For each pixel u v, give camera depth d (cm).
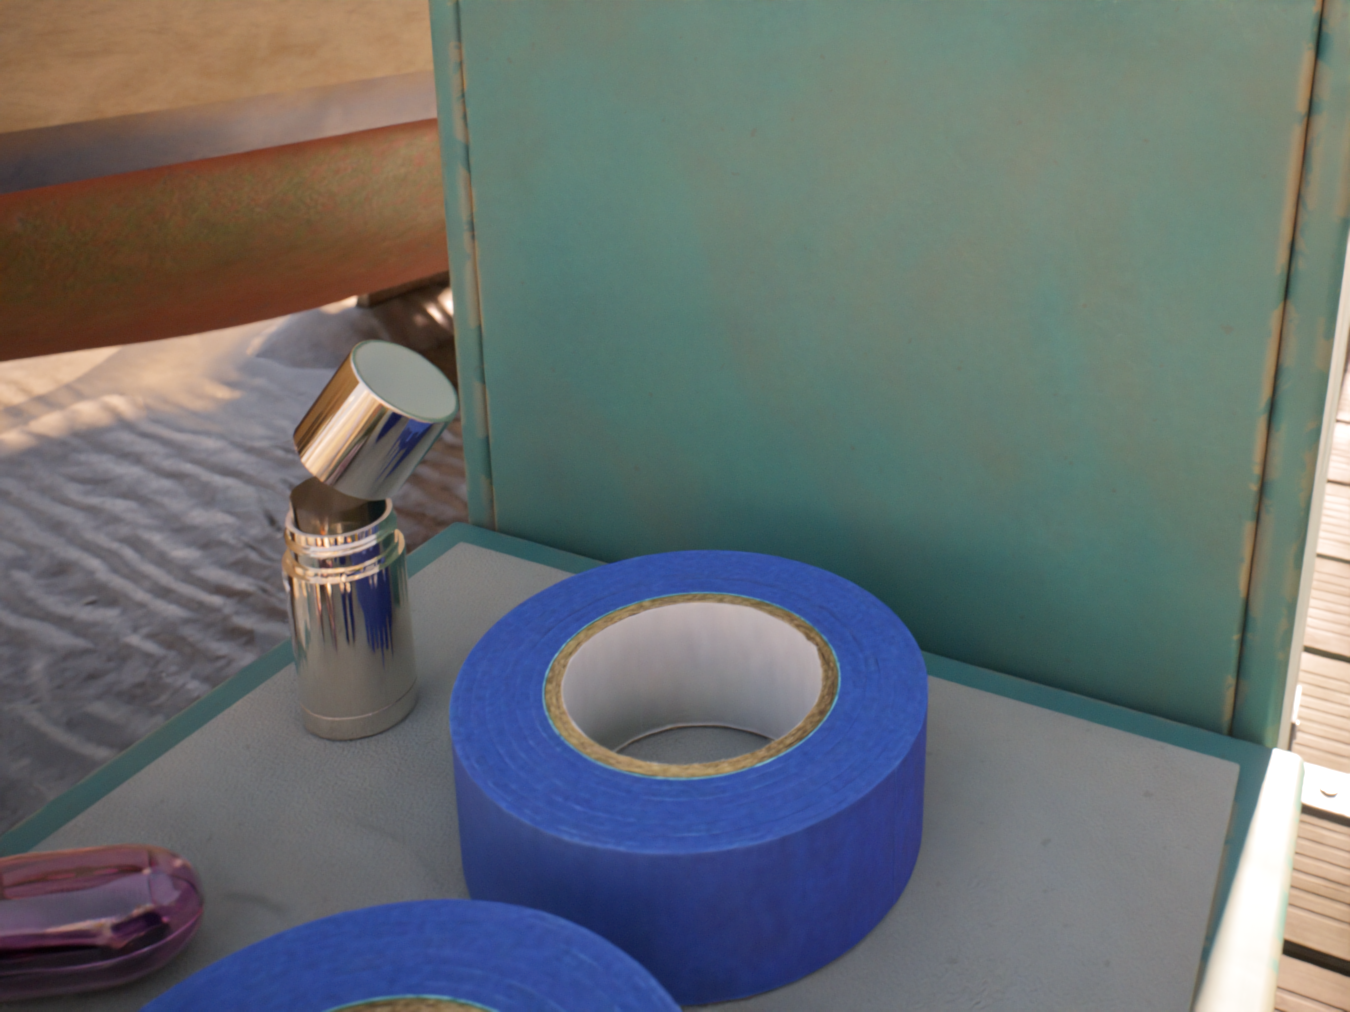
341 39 138.0
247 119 138.5
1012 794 40.3
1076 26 40.1
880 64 43.2
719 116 46.4
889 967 34.0
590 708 40.1
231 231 159.0
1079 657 46.1
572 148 49.5
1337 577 107.1
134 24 116.9
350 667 41.4
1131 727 44.0
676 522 52.3
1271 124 38.5
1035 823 39.1
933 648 48.7
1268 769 42.1
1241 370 40.8
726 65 45.7
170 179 139.5
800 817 32.5
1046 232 42.3
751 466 50.0
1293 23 37.4
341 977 27.7
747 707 42.4
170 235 151.3
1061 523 45.0
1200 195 39.9
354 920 29.2
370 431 38.9
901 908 35.9
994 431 45.1
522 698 36.8
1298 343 39.9
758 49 45.0
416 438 39.5
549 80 49.1
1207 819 39.3
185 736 42.9
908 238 44.5
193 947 34.3
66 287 151.5
